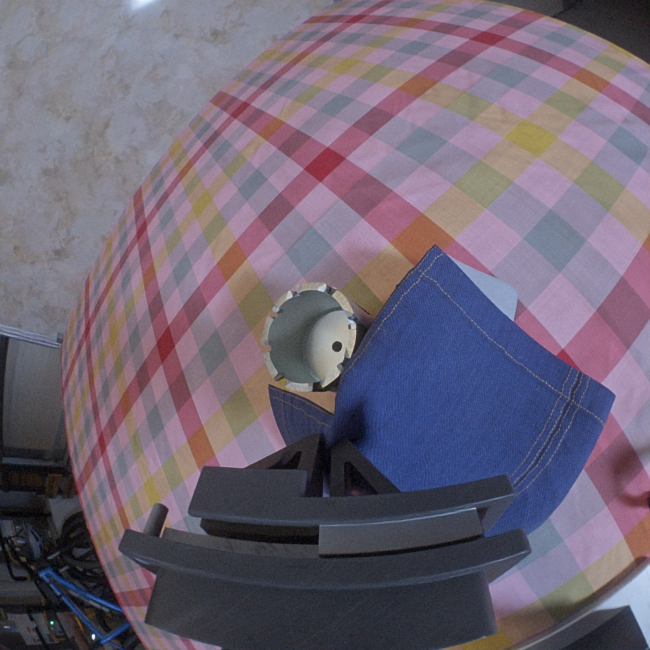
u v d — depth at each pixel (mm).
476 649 124
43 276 621
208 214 416
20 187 416
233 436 296
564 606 105
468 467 150
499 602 137
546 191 194
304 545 63
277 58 485
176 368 370
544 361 171
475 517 59
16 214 450
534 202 199
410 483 144
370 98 314
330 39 412
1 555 826
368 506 65
